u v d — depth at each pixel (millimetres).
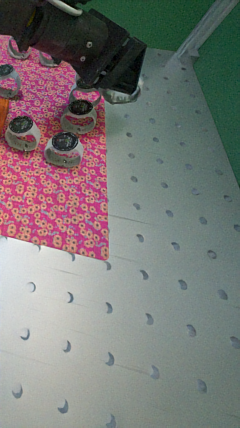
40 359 247
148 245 313
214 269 297
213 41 485
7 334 258
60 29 249
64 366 244
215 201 350
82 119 438
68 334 259
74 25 252
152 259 303
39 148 399
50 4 238
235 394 233
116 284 287
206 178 372
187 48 531
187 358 248
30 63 534
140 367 244
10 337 257
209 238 319
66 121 420
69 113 376
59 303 275
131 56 270
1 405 227
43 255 305
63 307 273
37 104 460
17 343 254
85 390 234
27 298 278
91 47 272
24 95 474
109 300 277
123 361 247
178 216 336
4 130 421
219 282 289
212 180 370
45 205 342
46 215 333
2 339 256
